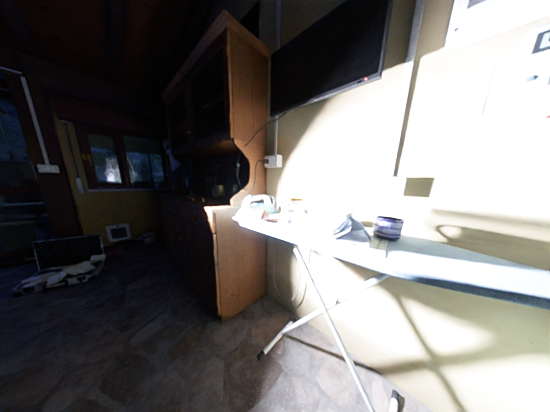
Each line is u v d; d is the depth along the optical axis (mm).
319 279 989
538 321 477
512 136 461
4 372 795
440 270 366
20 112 1446
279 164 1036
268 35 979
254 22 1380
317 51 686
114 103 1896
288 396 728
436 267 379
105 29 1441
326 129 823
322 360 880
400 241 545
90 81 1701
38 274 1493
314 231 634
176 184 2104
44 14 1289
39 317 1109
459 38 467
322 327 1029
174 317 1134
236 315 1161
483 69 477
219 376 797
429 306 646
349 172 777
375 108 670
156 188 2633
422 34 550
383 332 780
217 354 899
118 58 1587
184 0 1320
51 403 690
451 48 501
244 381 779
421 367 695
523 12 393
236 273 1098
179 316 1141
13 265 1740
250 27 1419
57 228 1706
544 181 438
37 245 1526
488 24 424
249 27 1427
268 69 1015
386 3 517
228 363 856
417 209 627
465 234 551
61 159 1670
